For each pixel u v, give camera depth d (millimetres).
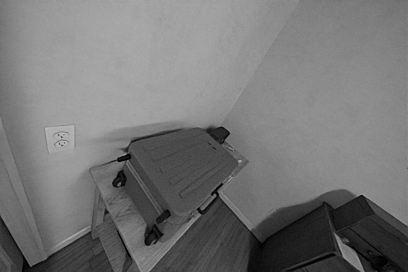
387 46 828
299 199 1238
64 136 465
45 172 506
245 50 938
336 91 988
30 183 493
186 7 484
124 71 475
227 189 1686
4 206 473
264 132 1324
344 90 964
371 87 890
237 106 1443
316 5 979
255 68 1254
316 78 1041
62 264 838
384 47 835
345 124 988
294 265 914
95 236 961
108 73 445
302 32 1046
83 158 582
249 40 895
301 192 1220
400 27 792
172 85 673
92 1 325
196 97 884
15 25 275
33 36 298
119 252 829
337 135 1022
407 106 820
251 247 1431
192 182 534
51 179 540
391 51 823
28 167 455
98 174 621
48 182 539
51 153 478
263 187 1416
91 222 956
